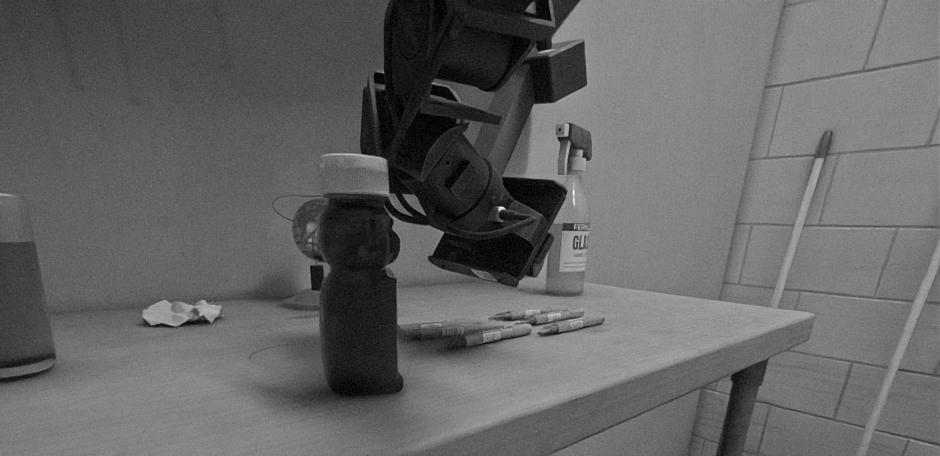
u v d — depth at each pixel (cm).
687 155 146.5
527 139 102.1
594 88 111.3
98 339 47.4
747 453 198.9
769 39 160.1
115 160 59.1
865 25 148.4
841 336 168.3
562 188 42.0
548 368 43.3
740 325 66.7
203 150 64.6
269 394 34.7
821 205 164.1
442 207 39.9
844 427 173.7
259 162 69.5
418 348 48.2
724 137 158.8
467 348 48.9
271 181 71.2
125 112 58.5
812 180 160.6
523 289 92.8
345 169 29.6
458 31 29.5
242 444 27.1
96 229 59.6
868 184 155.0
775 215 173.6
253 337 50.3
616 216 130.9
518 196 44.9
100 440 27.0
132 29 57.1
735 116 159.7
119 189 60.0
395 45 35.1
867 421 168.7
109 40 56.1
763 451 194.4
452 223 41.0
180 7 59.3
